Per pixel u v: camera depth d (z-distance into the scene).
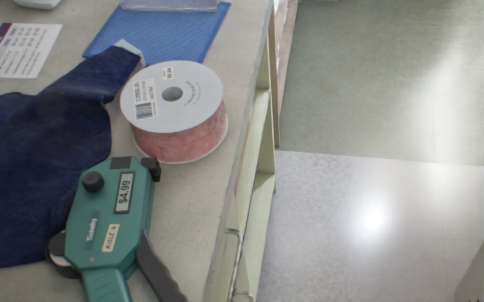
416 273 1.548
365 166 1.797
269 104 1.385
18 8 0.881
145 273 0.549
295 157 1.814
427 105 1.993
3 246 0.595
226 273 0.812
